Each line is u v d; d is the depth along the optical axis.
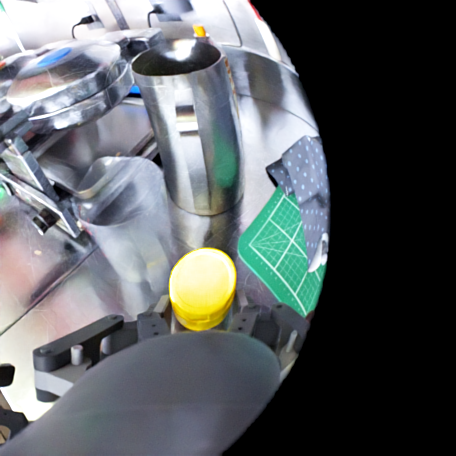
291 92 0.238
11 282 0.421
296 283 0.162
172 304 0.150
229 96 0.209
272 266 0.202
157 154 0.433
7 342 0.348
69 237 0.420
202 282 0.138
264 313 0.092
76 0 0.606
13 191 0.543
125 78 0.358
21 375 0.303
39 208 0.454
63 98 0.353
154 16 0.463
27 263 0.431
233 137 0.232
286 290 0.171
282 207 0.227
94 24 0.641
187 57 0.271
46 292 0.375
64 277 0.378
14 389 0.293
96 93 0.349
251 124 0.339
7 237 0.500
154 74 0.301
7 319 0.376
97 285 0.338
